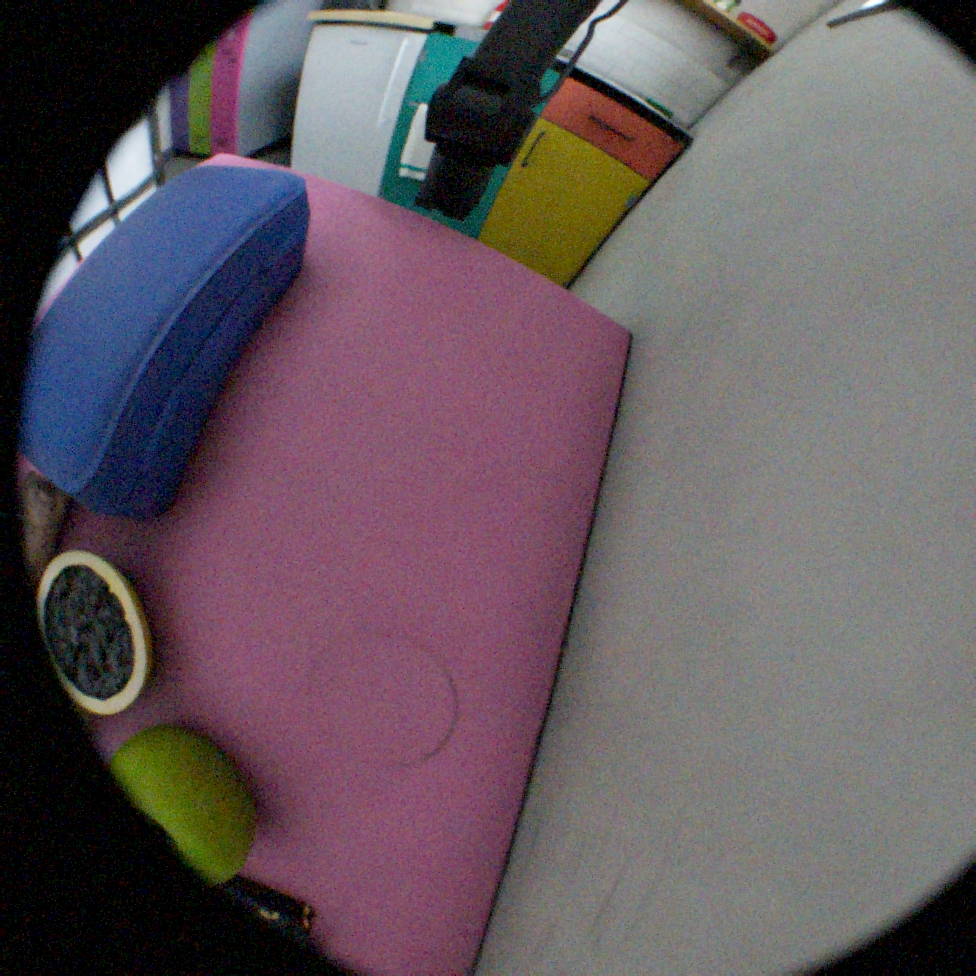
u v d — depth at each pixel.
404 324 0.184
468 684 0.138
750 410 0.134
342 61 0.320
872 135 0.086
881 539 0.065
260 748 0.067
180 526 0.081
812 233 0.129
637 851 0.064
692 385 0.184
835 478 0.086
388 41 0.307
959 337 0.053
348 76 0.385
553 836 0.094
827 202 0.121
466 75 0.112
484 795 0.114
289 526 0.118
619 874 0.059
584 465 0.221
